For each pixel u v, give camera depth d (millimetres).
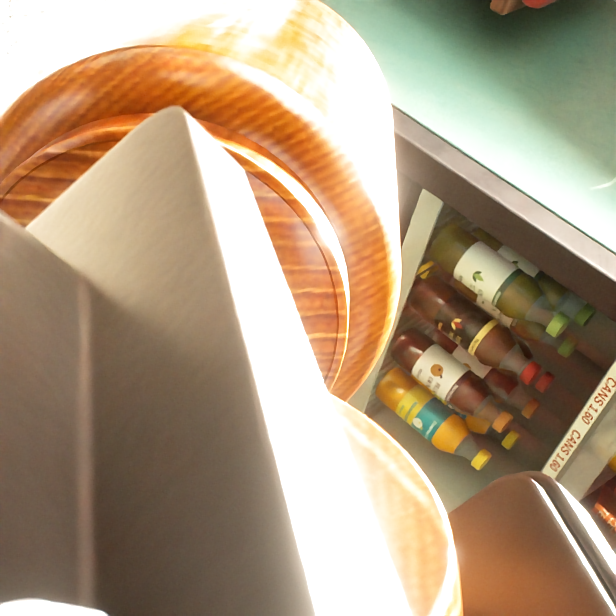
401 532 57
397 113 1134
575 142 1165
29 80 1261
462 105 1176
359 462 63
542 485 76
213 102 101
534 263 1048
